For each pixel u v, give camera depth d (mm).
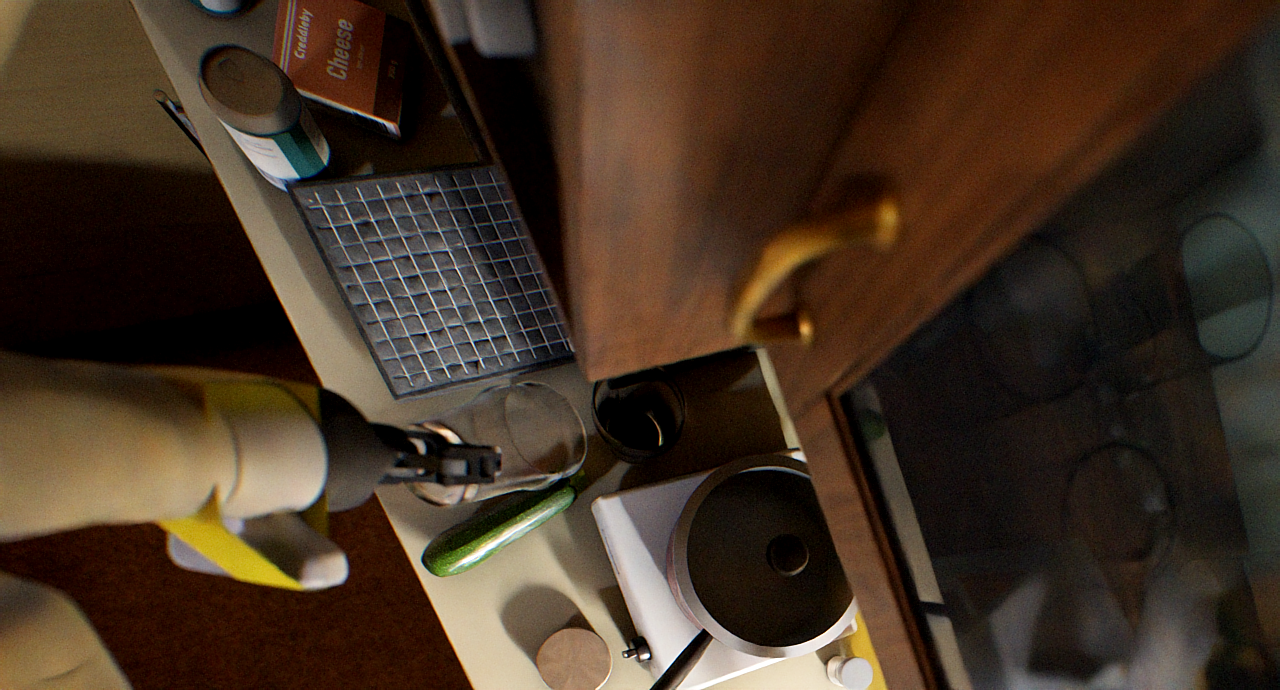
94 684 291
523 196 371
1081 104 154
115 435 292
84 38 724
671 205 247
